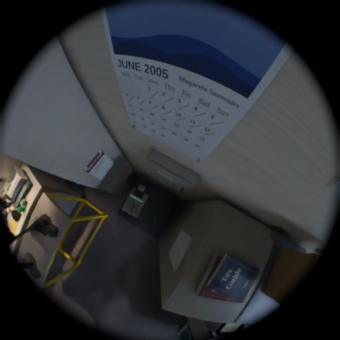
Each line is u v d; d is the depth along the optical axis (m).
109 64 0.195
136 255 1.469
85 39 0.142
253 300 0.350
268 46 0.065
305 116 0.097
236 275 0.360
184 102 0.206
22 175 0.740
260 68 0.092
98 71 0.226
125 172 1.017
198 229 0.567
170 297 0.363
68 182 1.471
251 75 0.106
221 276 0.359
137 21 0.098
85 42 0.150
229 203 0.567
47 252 0.649
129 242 1.524
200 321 0.867
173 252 0.688
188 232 0.671
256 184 0.300
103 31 0.122
